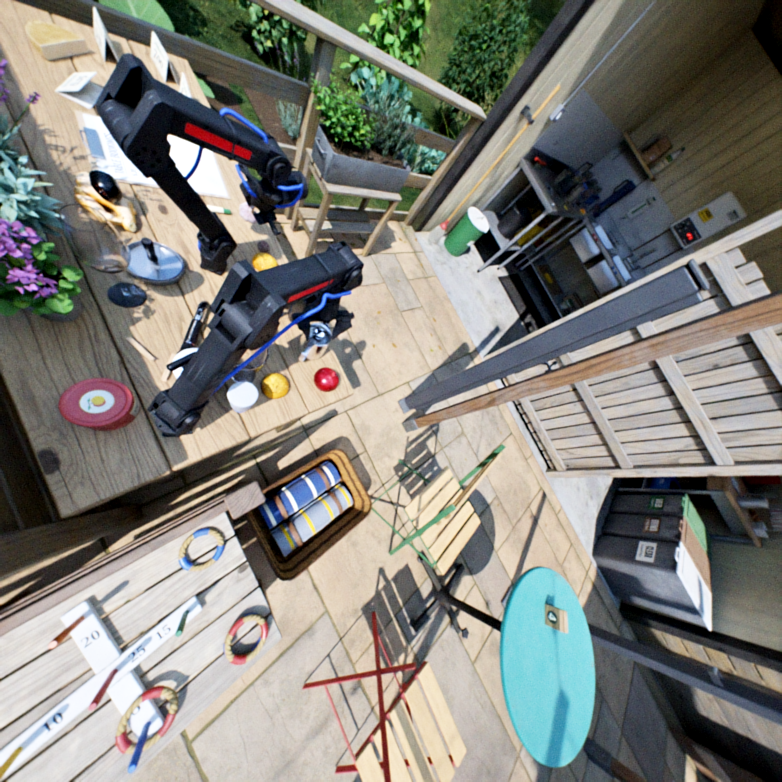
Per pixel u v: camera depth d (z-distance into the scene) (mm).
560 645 1063
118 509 888
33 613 341
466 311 2764
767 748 1978
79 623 645
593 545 2606
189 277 714
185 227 751
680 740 2265
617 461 2112
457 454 2073
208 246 698
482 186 2559
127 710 648
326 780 1116
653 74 2220
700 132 2618
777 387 1417
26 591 889
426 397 1740
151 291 657
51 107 673
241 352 458
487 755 1479
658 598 2207
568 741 943
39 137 639
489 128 1935
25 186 470
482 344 2723
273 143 561
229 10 2435
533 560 2132
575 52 1689
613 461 2134
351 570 1421
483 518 2003
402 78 1417
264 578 1223
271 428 701
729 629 2022
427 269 2648
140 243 664
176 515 1137
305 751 1111
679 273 748
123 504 1067
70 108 695
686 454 1786
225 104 2058
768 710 958
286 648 1187
